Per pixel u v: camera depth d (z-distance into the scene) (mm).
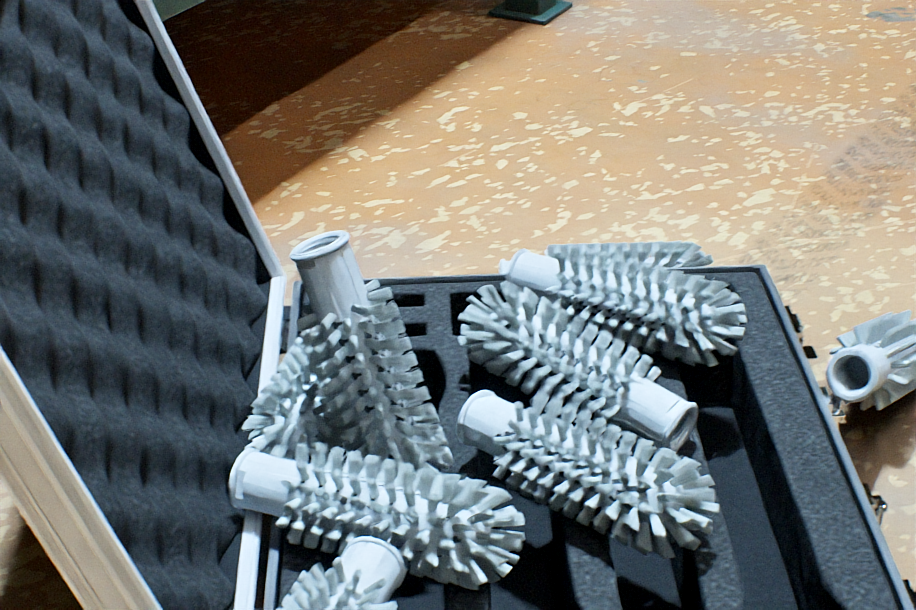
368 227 1182
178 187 893
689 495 727
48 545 594
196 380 787
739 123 1340
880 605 713
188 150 918
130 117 838
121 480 662
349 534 741
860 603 714
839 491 790
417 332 952
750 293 969
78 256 698
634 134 1322
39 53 734
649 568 814
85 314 687
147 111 877
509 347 857
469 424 801
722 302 892
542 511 859
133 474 670
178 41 1546
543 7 1575
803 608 772
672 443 822
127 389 705
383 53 1500
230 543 761
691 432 839
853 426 939
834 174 1248
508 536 731
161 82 922
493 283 988
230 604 720
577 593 729
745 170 1257
